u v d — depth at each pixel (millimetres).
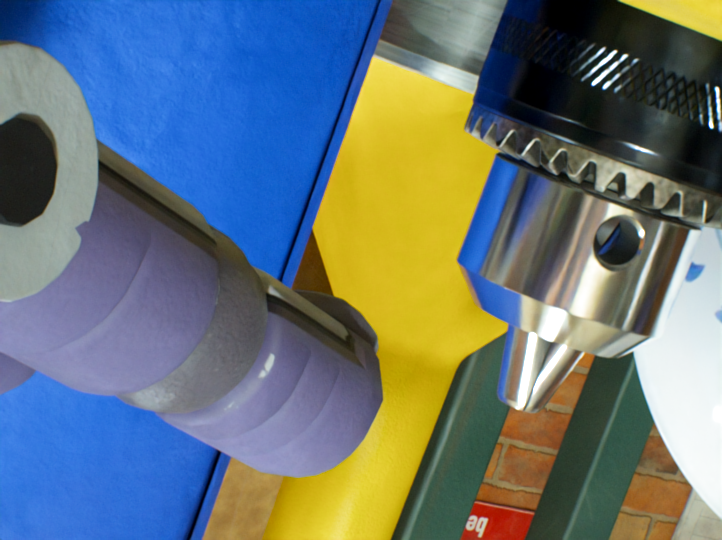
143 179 148
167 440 330
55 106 135
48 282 136
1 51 131
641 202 276
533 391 293
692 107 270
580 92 272
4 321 140
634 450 879
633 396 870
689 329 358
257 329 159
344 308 176
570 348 291
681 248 284
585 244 278
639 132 270
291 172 331
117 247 142
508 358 293
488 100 283
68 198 137
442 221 591
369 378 174
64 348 146
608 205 277
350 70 337
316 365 166
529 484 3602
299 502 642
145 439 326
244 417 163
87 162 139
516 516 3604
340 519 637
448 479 855
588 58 271
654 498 3768
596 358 882
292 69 321
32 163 133
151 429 326
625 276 279
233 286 157
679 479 3786
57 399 314
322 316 170
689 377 359
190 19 306
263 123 320
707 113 271
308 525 639
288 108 324
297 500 642
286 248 341
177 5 305
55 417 315
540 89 275
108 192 142
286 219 337
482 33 452
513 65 279
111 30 302
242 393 161
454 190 582
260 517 821
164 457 331
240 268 159
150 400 158
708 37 269
